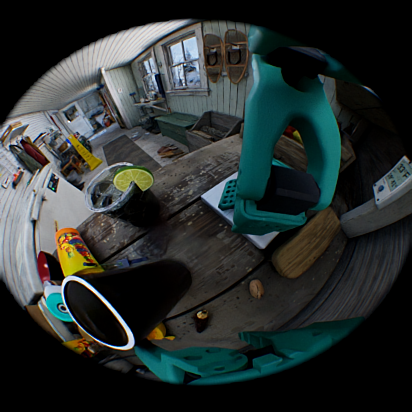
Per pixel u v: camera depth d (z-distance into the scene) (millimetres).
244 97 707
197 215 200
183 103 1302
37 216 239
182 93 1094
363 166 190
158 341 72
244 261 156
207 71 561
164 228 192
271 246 163
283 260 111
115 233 191
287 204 57
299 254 111
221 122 1176
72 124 2048
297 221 67
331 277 114
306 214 182
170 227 193
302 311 91
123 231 193
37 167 584
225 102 896
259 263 152
